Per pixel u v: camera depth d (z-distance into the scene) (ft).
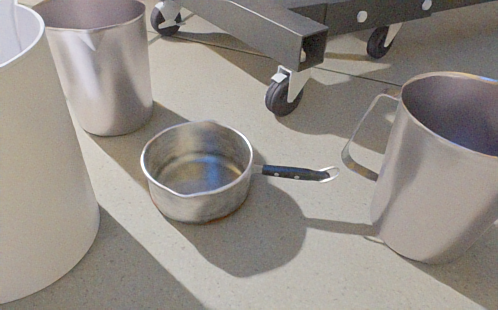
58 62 1.474
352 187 1.580
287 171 1.372
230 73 2.309
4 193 0.878
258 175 1.608
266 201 1.493
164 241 1.319
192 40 2.681
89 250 1.275
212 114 1.951
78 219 1.162
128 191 1.497
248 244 1.327
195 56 2.467
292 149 1.759
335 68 2.436
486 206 1.026
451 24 3.191
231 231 1.368
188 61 2.406
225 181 1.561
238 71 2.335
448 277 1.264
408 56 2.639
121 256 1.263
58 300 1.133
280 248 1.321
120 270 1.222
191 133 1.567
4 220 0.917
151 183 1.310
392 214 1.237
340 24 2.111
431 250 1.217
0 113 0.786
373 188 1.582
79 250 1.212
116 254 1.268
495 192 0.979
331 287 1.213
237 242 1.332
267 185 1.563
